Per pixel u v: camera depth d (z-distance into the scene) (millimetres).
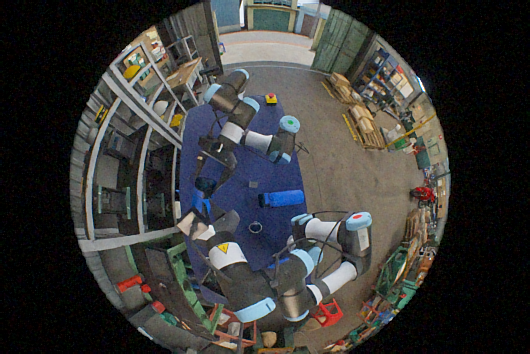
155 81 767
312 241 355
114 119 353
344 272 171
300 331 863
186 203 590
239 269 145
